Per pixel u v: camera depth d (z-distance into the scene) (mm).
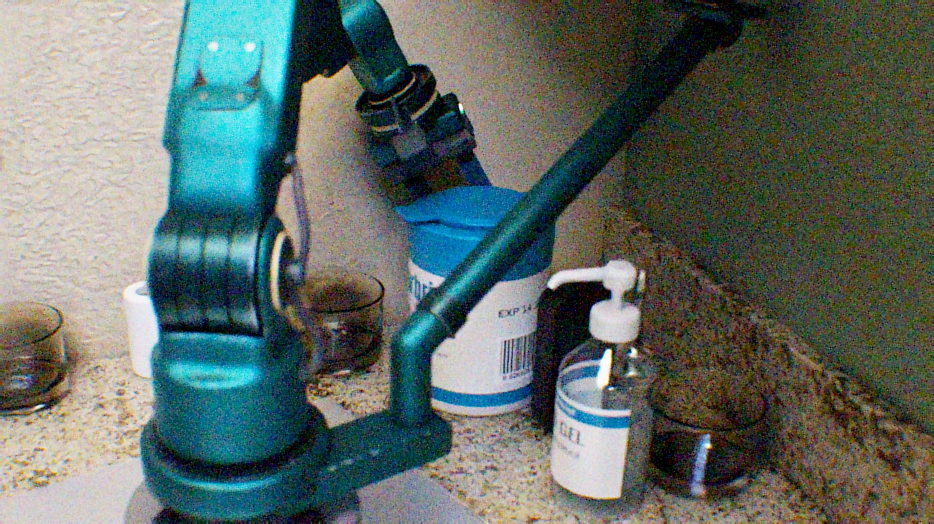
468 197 818
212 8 551
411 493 704
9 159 802
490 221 772
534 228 642
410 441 610
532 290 793
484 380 805
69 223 840
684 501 720
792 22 723
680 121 895
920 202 617
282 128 535
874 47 641
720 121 833
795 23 720
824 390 698
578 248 1024
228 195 524
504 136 950
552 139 968
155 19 803
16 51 772
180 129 528
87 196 837
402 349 601
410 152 752
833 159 697
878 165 652
